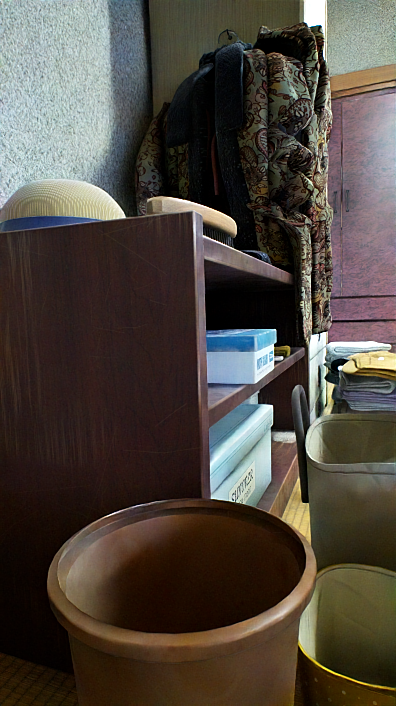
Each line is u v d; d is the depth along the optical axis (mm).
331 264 981
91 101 996
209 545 381
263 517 363
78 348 430
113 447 428
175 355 396
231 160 897
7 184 766
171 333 395
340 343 1387
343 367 1202
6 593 496
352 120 2879
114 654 224
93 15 1001
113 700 242
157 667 229
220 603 380
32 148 822
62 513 457
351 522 487
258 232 914
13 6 776
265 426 744
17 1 785
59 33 892
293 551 318
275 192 893
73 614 242
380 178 2858
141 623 372
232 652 222
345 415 709
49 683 467
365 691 318
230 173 912
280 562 335
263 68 837
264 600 353
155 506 386
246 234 926
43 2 848
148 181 1050
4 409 470
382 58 2781
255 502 703
